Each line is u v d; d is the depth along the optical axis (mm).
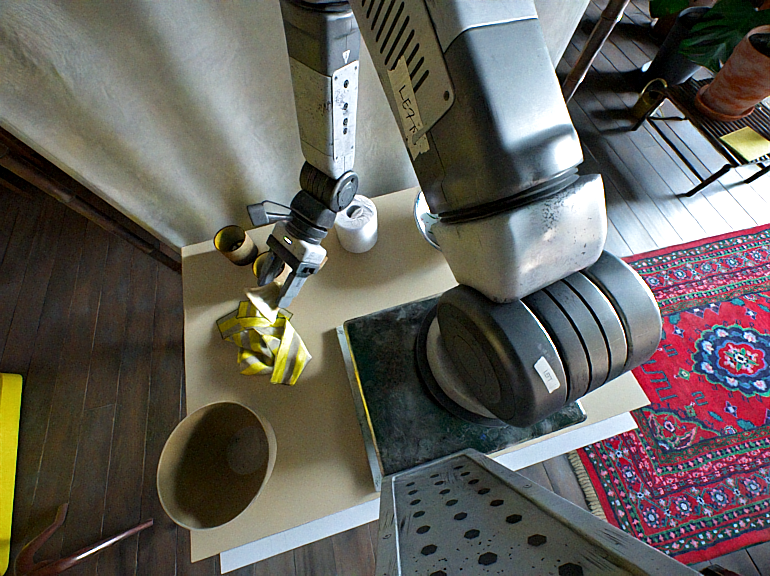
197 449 502
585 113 1859
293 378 584
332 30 250
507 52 143
